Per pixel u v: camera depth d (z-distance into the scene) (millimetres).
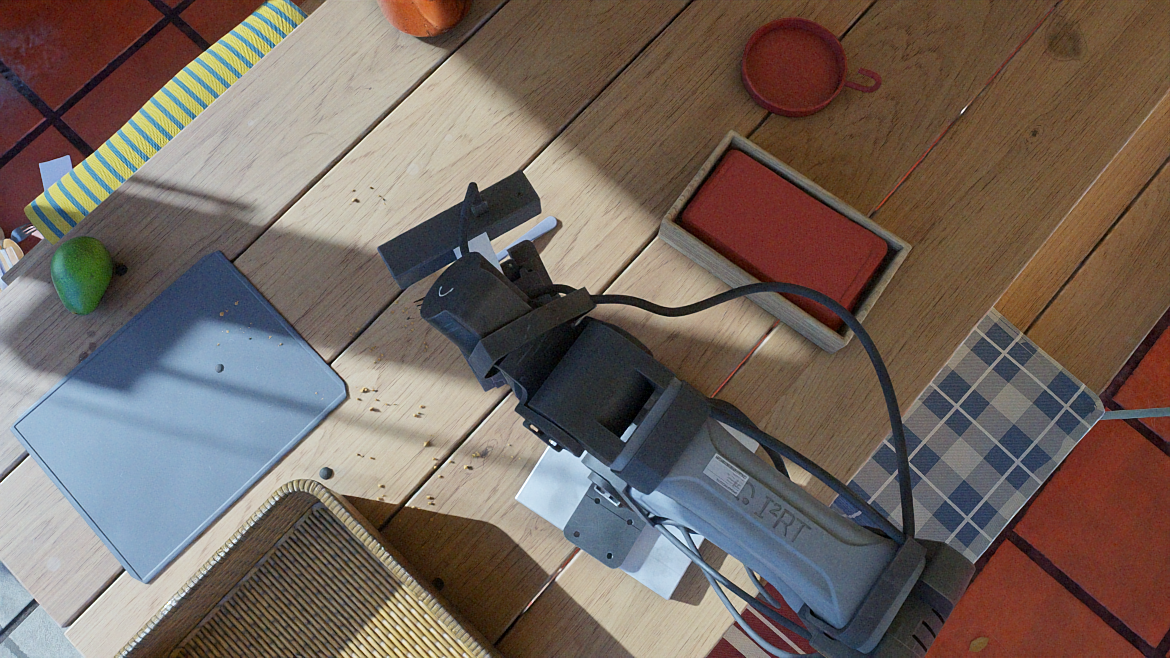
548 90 936
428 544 817
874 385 853
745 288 507
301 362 860
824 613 445
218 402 850
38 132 1761
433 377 857
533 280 610
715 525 467
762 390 852
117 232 897
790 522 442
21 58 1800
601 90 941
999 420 1085
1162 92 931
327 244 893
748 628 692
